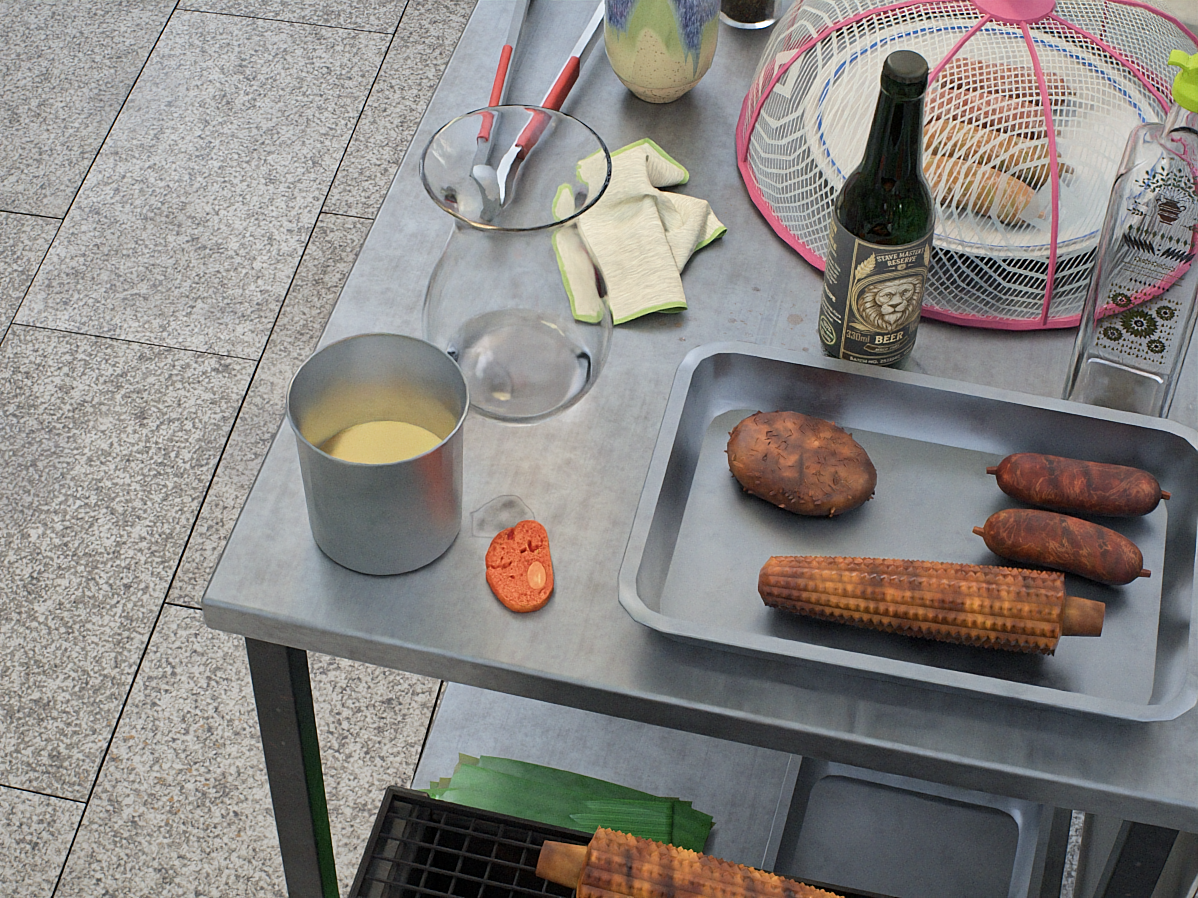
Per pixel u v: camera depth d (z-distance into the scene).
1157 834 1.257
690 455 1.353
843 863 1.868
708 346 1.372
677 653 1.264
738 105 1.574
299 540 1.311
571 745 1.942
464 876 1.180
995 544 1.294
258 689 1.364
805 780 1.910
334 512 1.259
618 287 1.447
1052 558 1.287
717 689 1.249
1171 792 1.208
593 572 1.301
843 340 1.377
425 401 1.303
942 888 1.853
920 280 1.346
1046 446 1.359
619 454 1.360
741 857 1.872
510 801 1.888
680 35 1.505
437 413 1.303
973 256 1.402
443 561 1.304
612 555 1.309
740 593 1.292
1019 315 1.445
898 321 1.360
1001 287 1.461
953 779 1.235
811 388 1.372
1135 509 1.314
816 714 1.239
